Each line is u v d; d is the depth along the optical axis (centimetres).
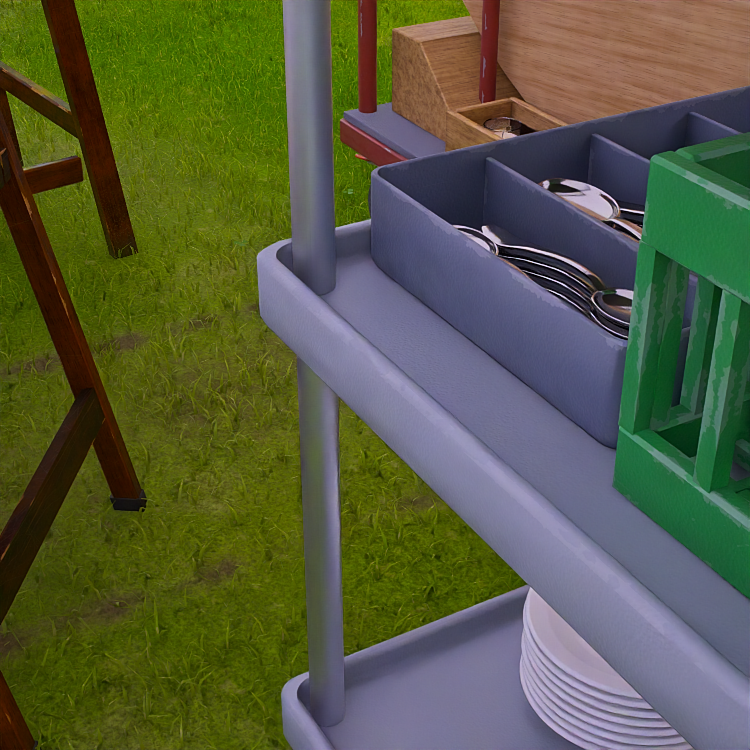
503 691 94.8
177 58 288.8
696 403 56.3
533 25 174.2
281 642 127.5
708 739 46.4
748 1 139.0
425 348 68.5
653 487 54.8
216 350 174.6
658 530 55.1
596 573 50.2
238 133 248.5
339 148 241.6
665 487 54.0
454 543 141.1
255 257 202.0
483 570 137.2
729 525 50.9
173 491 149.4
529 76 178.0
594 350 58.6
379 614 131.3
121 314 182.7
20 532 117.3
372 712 93.0
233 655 126.3
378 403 64.0
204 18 315.9
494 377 65.9
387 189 72.3
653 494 54.9
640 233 70.5
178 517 145.2
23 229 128.7
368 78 193.2
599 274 70.7
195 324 183.6
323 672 89.1
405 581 135.7
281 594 134.0
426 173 76.1
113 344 176.8
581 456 59.9
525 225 75.9
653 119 83.3
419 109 189.3
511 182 76.0
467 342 69.0
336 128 250.7
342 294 73.8
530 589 93.2
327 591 85.4
